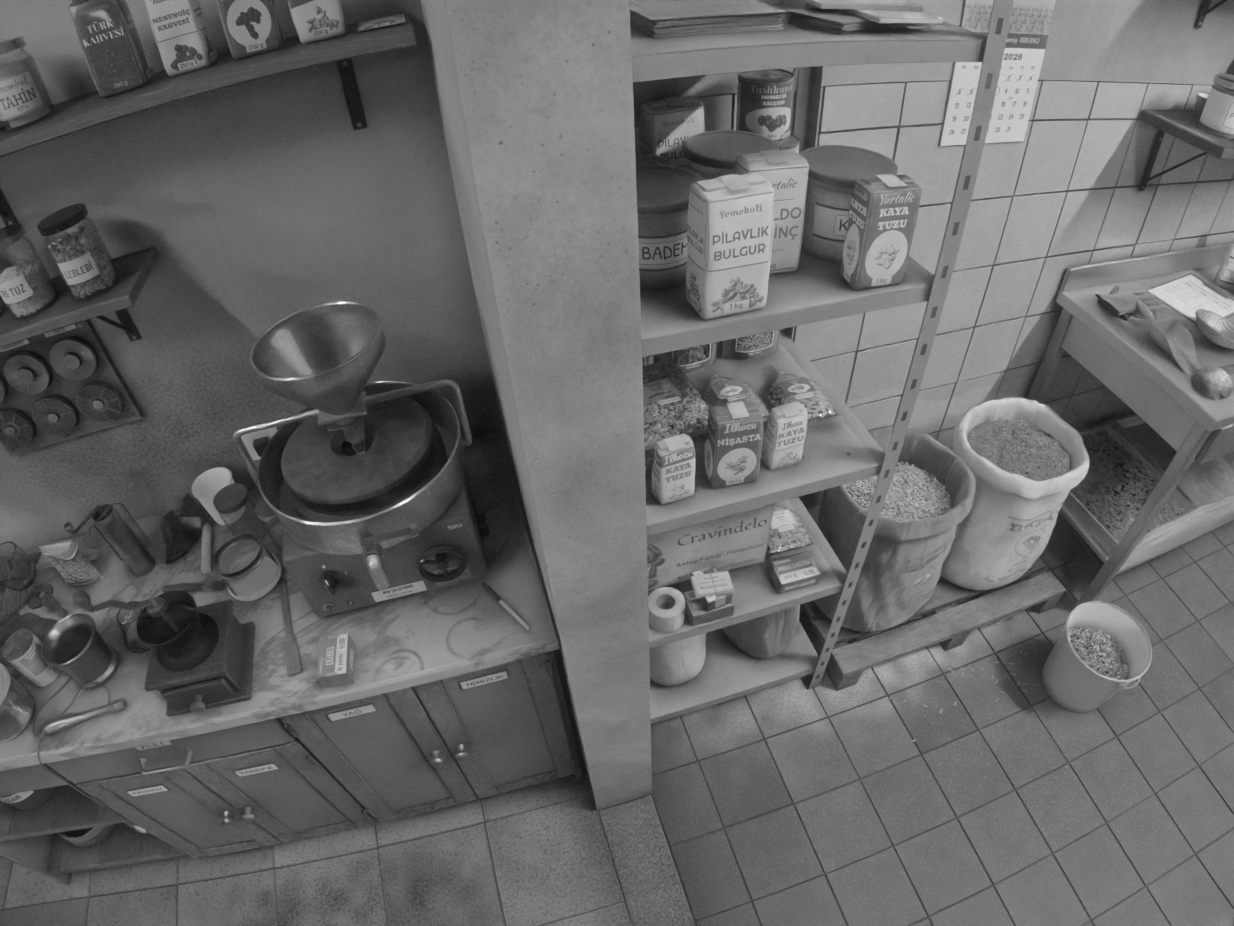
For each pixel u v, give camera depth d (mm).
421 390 1164
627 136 613
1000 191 1558
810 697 1957
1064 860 1538
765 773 1807
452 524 1198
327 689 1178
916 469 1891
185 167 1053
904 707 1908
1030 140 1474
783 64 751
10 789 1168
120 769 1210
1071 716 1823
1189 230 1835
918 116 1367
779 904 1559
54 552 1286
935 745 1816
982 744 1801
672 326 993
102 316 1094
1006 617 2088
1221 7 1320
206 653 1120
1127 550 1818
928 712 1889
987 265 1722
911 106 1347
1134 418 2333
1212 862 1456
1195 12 1315
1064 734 1788
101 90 832
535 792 1807
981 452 1847
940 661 2002
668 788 1796
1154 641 1959
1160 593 2085
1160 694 1828
